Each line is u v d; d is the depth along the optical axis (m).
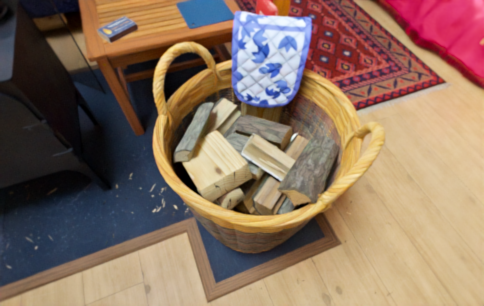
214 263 0.941
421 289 0.921
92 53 0.855
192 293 0.899
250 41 0.635
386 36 1.687
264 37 0.630
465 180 1.154
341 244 0.996
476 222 1.054
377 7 1.884
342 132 0.713
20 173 0.821
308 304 0.889
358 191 1.114
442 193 1.118
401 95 1.409
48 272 0.913
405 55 1.589
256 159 0.641
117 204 1.050
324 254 0.976
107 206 1.045
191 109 0.759
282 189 0.543
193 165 0.629
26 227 0.995
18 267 0.921
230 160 0.612
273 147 0.632
